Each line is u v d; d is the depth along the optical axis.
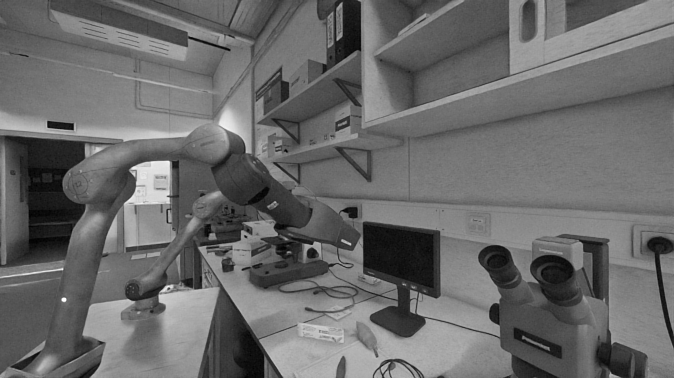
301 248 1.317
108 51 4.570
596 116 0.696
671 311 0.596
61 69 4.237
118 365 0.601
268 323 0.849
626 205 0.653
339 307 0.945
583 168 0.718
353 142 1.179
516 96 0.652
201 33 3.115
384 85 1.049
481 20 0.795
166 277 0.903
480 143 0.948
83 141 4.418
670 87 0.595
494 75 0.885
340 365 0.613
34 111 4.058
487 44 0.903
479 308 0.944
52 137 4.166
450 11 0.753
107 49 4.505
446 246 1.064
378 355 0.668
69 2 2.572
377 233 0.897
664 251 0.527
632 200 0.644
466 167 0.992
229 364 1.520
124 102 4.718
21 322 2.250
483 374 0.611
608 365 0.316
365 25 0.986
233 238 2.157
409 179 1.219
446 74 1.032
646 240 0.571
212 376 1.035
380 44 1.036
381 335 0.776
